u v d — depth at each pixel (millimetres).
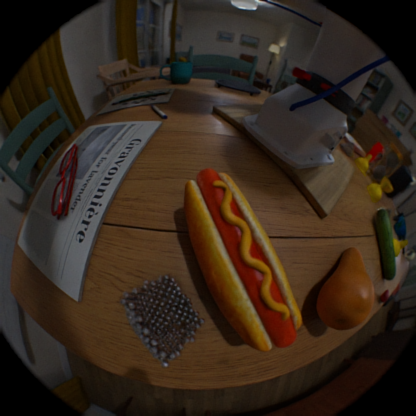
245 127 208
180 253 123
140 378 58
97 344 67
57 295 77
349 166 232
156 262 116
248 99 330
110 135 184
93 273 101
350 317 55
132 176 155
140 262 114
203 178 103
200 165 172
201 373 71
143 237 125
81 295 86
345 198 188
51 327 53
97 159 157
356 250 110
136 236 124
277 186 171
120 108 244
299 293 113
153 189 149
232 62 461
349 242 146
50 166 153
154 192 148
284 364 74
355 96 85
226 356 82
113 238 120
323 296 89
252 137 207
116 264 109
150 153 175
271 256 84
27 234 88
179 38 1641
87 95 582
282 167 185
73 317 73
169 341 66
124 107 245
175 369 71
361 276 68
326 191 166
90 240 109
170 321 94
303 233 145
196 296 107
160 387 383
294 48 1309
